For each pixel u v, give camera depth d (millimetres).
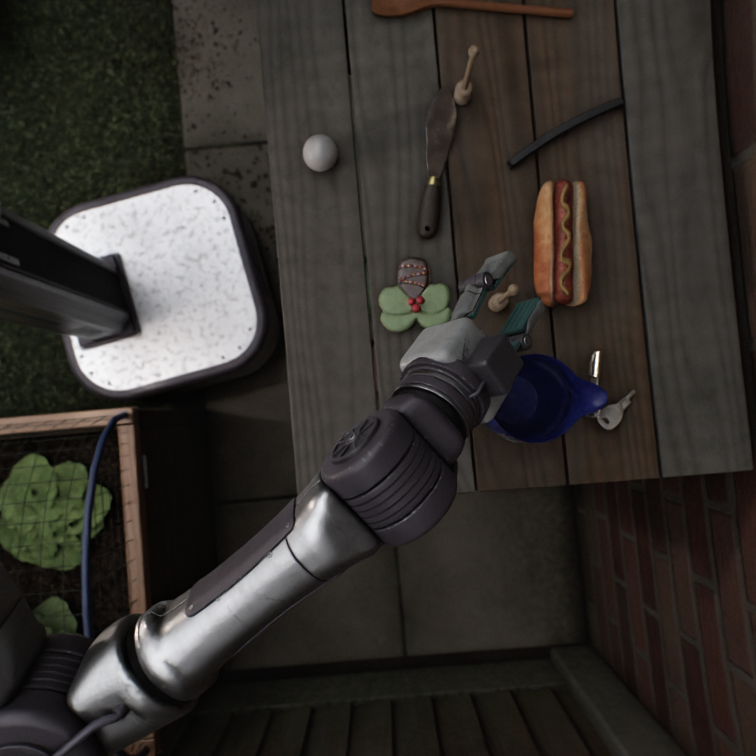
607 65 837
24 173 1718
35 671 474
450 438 463
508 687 1496
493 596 1650
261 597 441
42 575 1266
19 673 456
